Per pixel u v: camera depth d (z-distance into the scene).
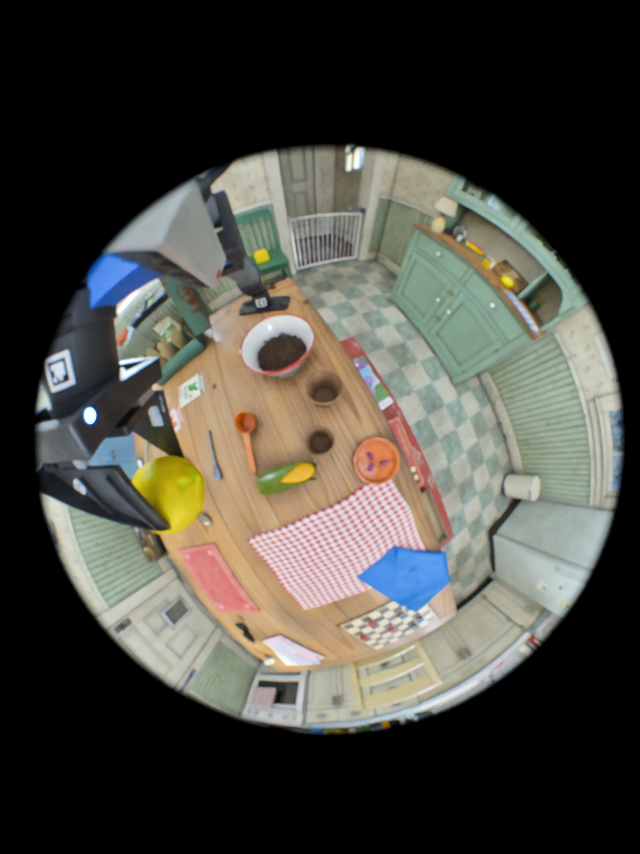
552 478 0.626
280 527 0.365
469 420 1.167
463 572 1.013
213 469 0.369
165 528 0.076
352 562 0.353
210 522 0.356
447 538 0.605
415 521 0.368
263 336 0.374
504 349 0.587
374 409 0.396
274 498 0.373
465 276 0.516
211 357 0.412
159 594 0.631
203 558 0.343
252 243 0.766
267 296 0.386
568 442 0.441
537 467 0.797
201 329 0.338
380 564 0.352
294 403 0.396
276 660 0.290
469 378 1.210
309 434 0.344
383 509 0.369
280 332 0.388
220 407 0.395
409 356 1.217
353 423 0.392
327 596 0.342
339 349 0.413
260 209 0.457
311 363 0.408
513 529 0.813
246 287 0.289
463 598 0.967
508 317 0.446
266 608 0.333
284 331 0.386
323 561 0.354
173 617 0.585
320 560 0.354
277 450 0.385
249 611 0.324
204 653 0.478
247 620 0.322
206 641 0.625
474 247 0.371
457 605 0.949
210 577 0.336
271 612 0.331
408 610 0.329
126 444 0.859
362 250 1.204
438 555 0.342
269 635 0.315
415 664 0.236
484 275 0.397
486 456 1.135
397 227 0.775
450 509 1.089
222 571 0.341
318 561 0.353
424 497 0.663
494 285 0.388
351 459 0.384
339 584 0.347
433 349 1.197
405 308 1.189
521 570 0.550
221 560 0.345
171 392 0.401
